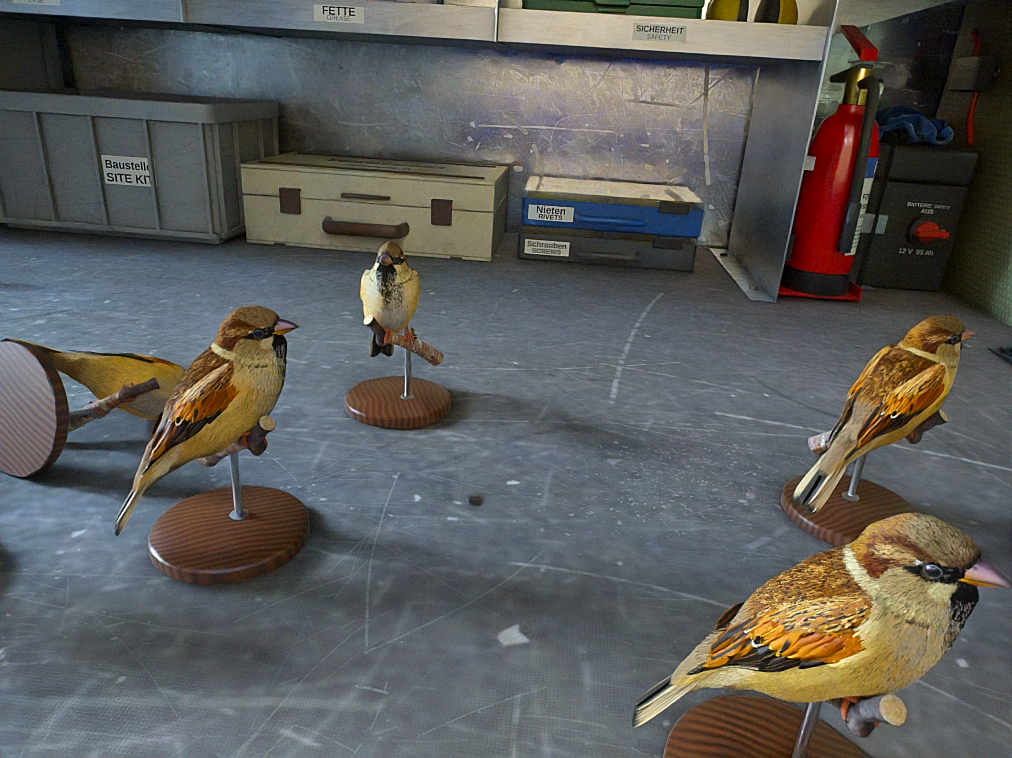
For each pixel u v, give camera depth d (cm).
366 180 116.0
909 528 23.5
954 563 22.6
